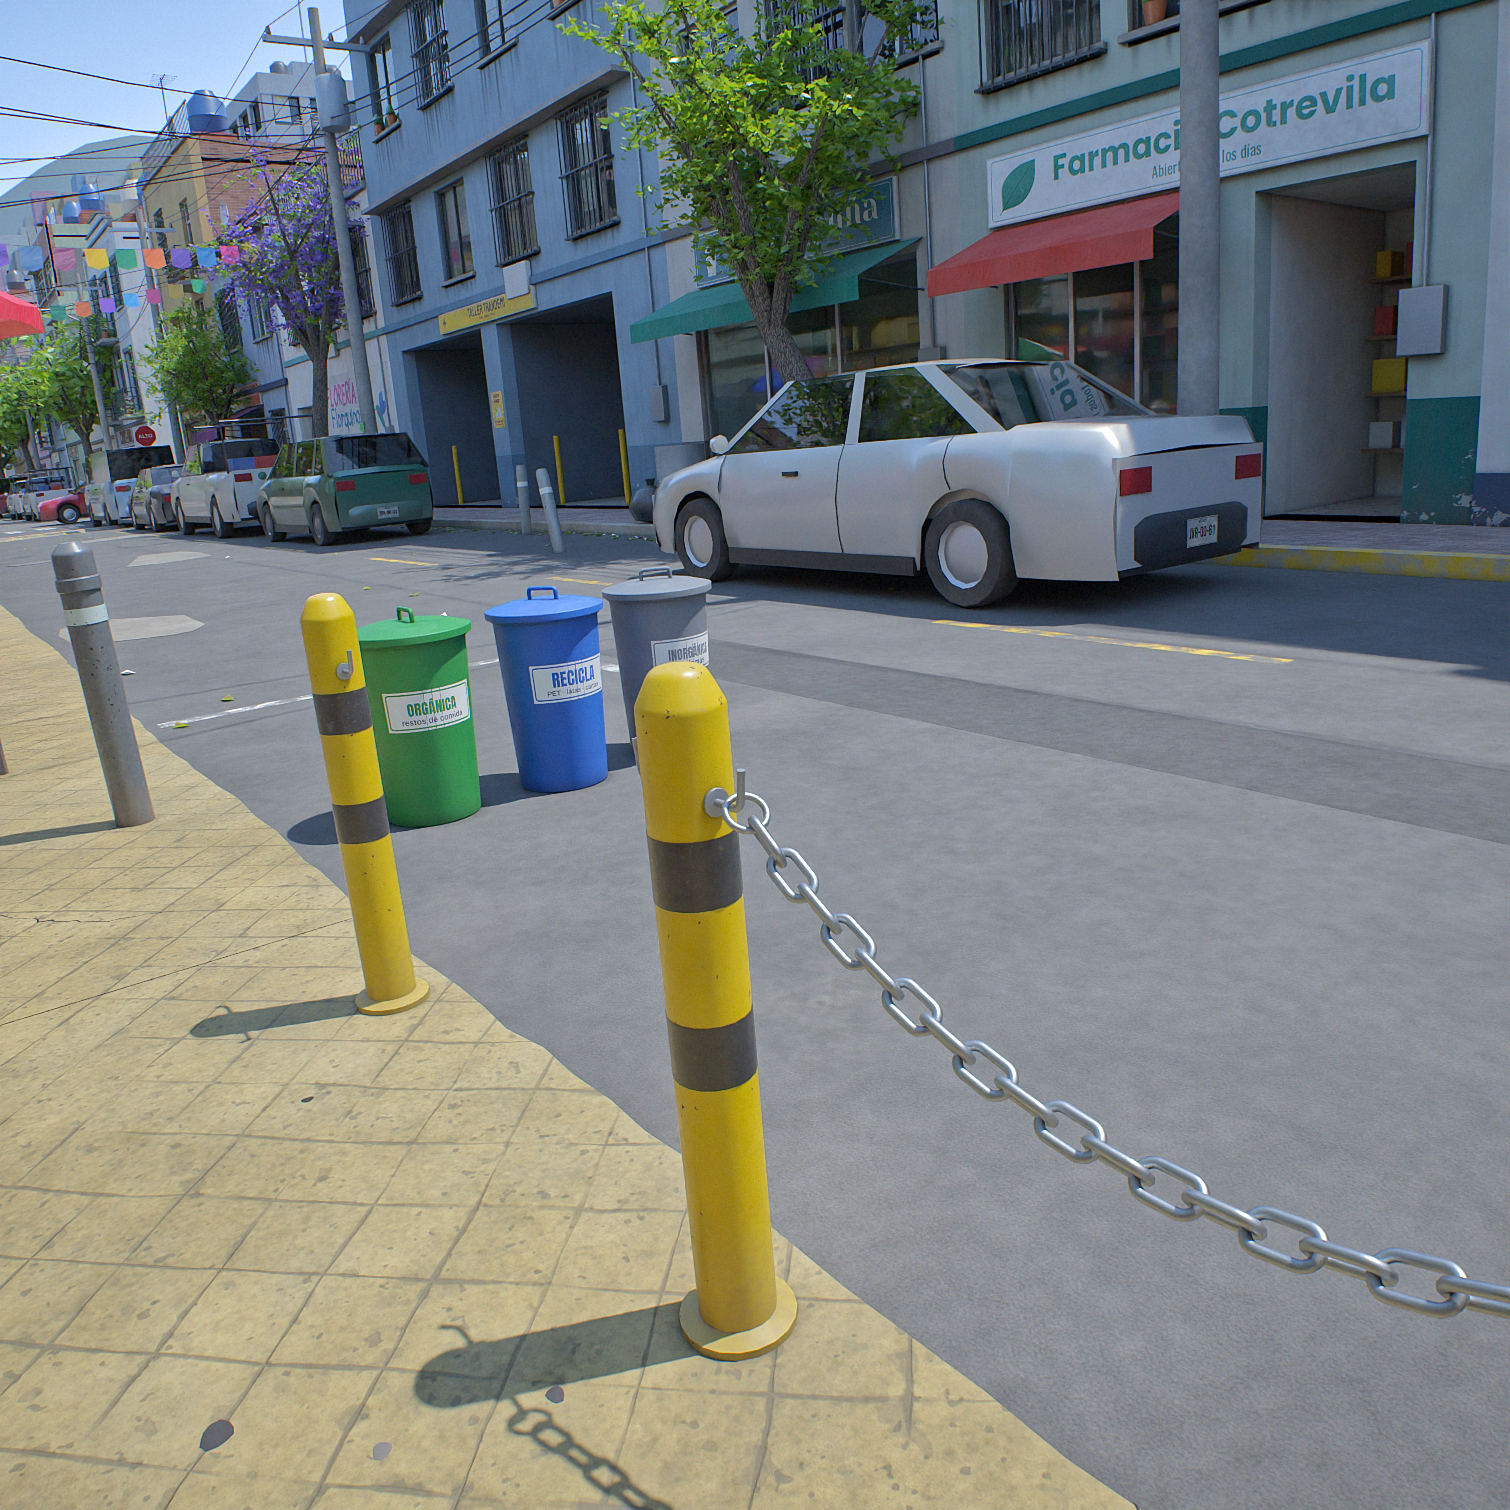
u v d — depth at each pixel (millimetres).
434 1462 1247
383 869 2259
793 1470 1209
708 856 1224
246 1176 1794
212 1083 2079
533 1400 1326
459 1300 1497
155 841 3503
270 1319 1480
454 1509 1187
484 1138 1857
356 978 2471
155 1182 1790
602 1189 1708
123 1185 1786
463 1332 1440
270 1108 1985
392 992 2313
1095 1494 1150
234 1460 1261
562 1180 1736
